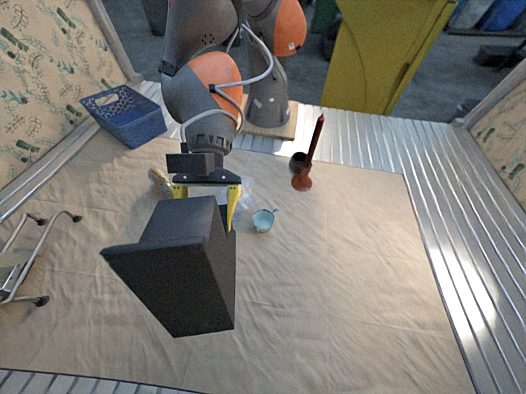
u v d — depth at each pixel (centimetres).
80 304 56.9
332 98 175.2
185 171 33.8
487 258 72.2
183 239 22.7
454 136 110.6
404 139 106.5
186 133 40.8
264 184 84.0
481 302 63.9
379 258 69.3
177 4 38.2
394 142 105.5
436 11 119.0
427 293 64.0
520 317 62.6
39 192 75.4
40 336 53.0
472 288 66.1
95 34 99.4
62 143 89.6
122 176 81.8
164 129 96.8
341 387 50.5
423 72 338.2
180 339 53.6
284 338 55.1
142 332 54.0
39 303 55.8
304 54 352.7
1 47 71.6
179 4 38.1
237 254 67.1
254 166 89.2
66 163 83.6
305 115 113.0
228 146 42.8
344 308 60.1
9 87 74.0
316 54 355.6
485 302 64.0
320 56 352.1
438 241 74.7
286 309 59.0
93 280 60.2
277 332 55.7
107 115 98.4
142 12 402.0
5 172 75.7
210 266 24.9
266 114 97.5
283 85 91.2
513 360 56.7
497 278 68.7
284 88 92.8
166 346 52.7
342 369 52.3
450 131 112.4
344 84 163.8
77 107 95.1
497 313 63.4
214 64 39.7
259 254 67.6
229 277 37.0
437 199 85.4
